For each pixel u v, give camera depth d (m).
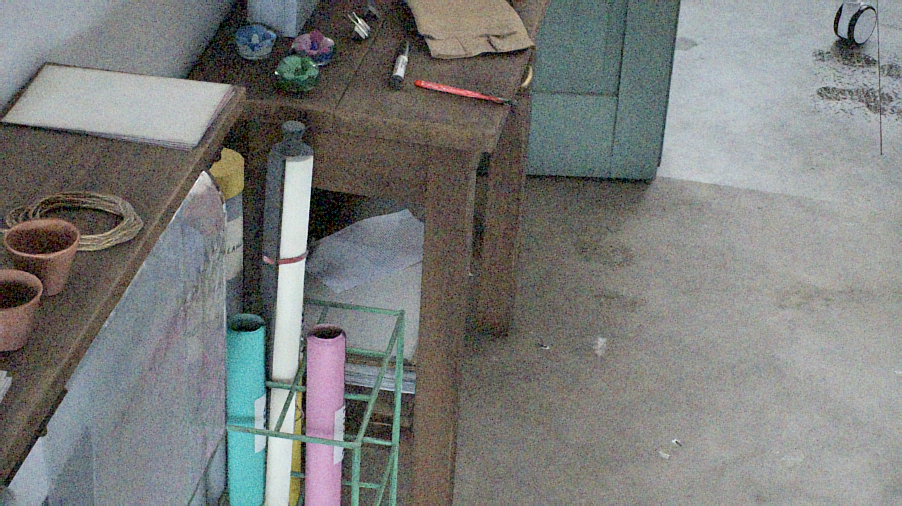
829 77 4.451
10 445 1.464
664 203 3.873
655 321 3.486
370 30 2.735
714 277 3.632
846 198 3.936
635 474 3.084
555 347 3.395
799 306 3.557
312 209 3.356
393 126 2.508
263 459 2.457
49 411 1.602
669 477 3.081
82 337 1.603
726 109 4.267
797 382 3.337
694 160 4.044
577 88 3.830
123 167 1.859
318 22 2.762
